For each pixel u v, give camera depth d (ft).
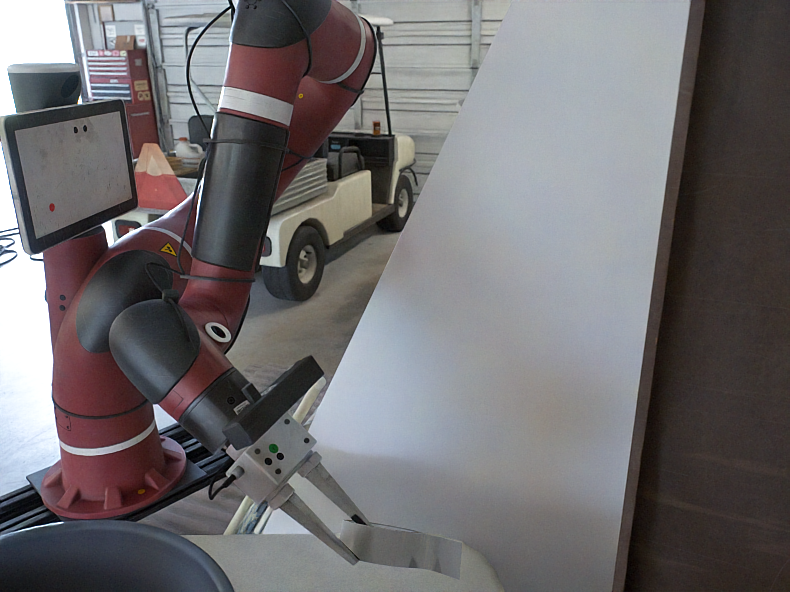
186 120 25.047
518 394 3.676
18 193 2.526
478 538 3.932
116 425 3.144
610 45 3.183
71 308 2.954
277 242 12.098
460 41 20.528
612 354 3.448
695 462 1.981
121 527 1.926
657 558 2.131
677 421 1.961
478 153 3.511
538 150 3.395
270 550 3.090
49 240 2.714
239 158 2.628
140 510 3.312
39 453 8.538
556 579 3.796
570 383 3.557
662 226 1.575
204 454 3.769
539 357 3.593
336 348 11.370
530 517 3.785
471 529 3.938
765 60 1.593
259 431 2.101
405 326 3.852
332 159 14.784
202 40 23.855
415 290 3.788
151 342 2.286
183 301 2.595
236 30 2.601
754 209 1.705
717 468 1.961
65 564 1.942
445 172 3.596
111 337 2.343
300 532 4.410
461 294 3.690
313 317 12.649
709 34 1.618
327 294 13.788
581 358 3.511
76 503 3.196
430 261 3.722
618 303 3.389
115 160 3.156
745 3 1.572
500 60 3.383
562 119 3.325
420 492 4.019
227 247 2.705
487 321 3.664
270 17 2.552
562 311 3.502
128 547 1.928
